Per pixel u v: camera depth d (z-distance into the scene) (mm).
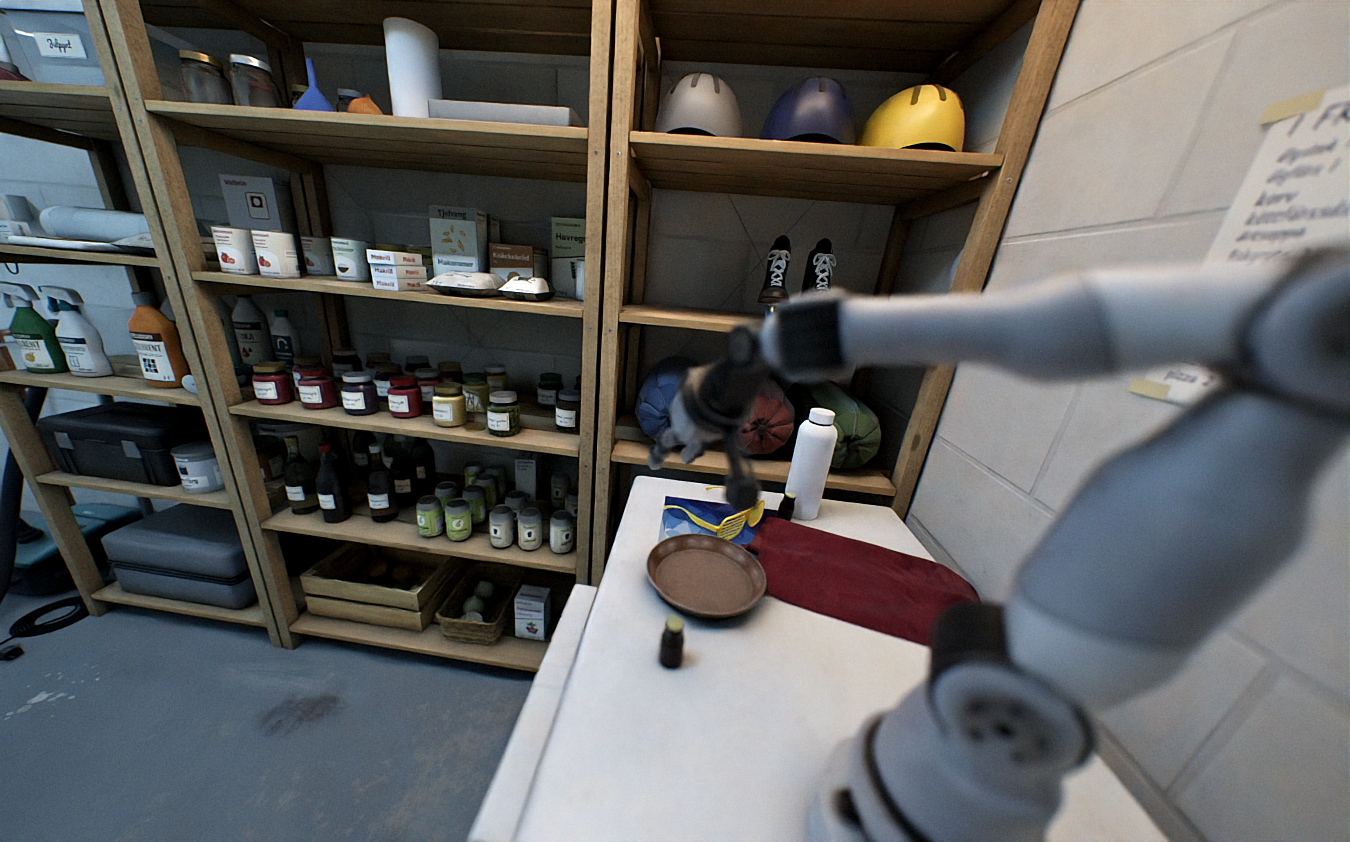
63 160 1373
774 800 371
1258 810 376
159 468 1240
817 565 679
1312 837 345
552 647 508
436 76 972
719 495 891
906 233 1135
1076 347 189
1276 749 370
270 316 1476
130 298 1513
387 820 992
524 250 1138
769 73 1092
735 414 370
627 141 795
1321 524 359
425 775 1085
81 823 942
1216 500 174
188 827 951
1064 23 673
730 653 514
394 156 1092
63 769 1032
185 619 1462
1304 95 398
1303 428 161
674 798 366
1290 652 368
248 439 1161
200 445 1260
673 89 848
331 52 1186
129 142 898
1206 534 175
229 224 1302
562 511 1208
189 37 1213
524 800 361
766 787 380
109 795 992
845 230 1192
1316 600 357
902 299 241
